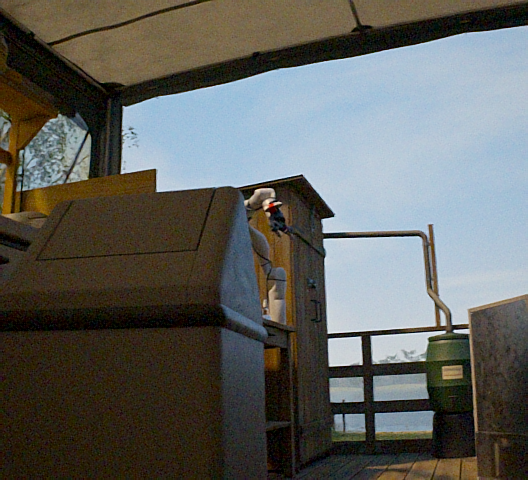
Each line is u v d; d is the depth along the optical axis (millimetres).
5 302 861
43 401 818
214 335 809
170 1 2212
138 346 814
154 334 815
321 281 4494
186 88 2709
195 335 806
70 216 1019
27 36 2333
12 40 2235
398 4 2351
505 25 2319
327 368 4423
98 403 806
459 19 2356
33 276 889
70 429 803
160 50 2568
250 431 963
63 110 2607
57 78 2526
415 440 4230
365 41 2460
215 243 894
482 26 2342
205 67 2738
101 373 814
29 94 1953
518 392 2555
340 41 2496
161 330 814
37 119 2081
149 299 827
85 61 2600
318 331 4257
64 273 884
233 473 825
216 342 809
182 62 2698
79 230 977
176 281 832
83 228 980
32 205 2063
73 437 800
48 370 827
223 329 830
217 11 2308
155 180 1930
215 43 2556
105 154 2803
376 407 4364
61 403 814
